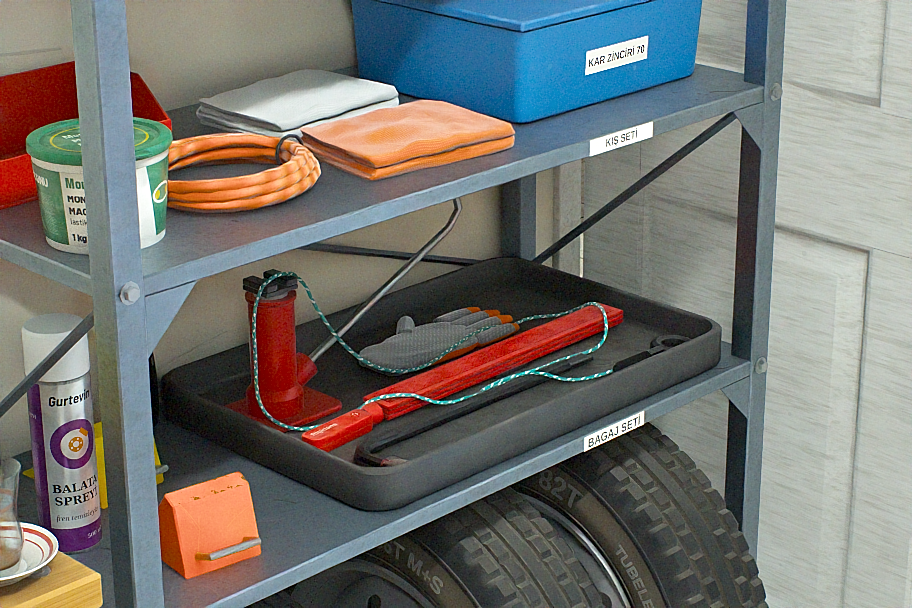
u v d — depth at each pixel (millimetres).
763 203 2505
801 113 2643
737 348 2586
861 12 2544
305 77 2374
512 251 2835
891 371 2648
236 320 2537
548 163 2197
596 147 2248
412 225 2722
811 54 2612
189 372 2444
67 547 2095
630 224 2908
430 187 2078
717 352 2548
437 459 2213
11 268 2274
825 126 2621
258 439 2283
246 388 2473
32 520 2172
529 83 2273
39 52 2228
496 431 2273
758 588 2512
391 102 2348
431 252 2763
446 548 2317
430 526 2334
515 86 2273
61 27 2241
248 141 2128
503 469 2284
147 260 1874
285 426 2345
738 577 2499
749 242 2527
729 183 2759
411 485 2192
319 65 2530
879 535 2733
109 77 1748
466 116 2228
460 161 2163
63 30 2244
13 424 2330
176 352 2480
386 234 2691
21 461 2310
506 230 2832
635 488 2475
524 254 2834
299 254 2586
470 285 2770
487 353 2511
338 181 2098
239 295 2530
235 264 1909
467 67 2318
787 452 2815
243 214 1999
